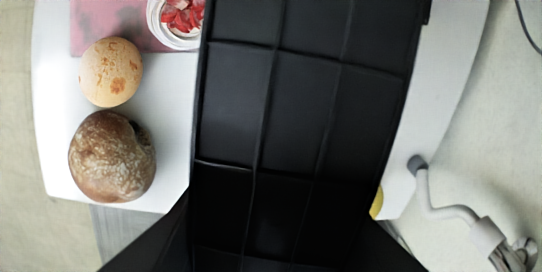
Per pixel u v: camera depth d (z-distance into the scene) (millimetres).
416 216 466
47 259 1533
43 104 244
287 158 95
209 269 117
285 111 89
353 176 95
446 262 374
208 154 96
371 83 83
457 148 397
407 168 397
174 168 319
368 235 97
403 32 76
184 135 302
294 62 83
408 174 408
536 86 249
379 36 78
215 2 78
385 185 407
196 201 104
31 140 1117
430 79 331
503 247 228
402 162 392
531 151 257
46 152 271
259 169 96
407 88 80
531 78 257
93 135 233
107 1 213
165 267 85
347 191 97
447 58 320
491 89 333
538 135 246
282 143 93
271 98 88
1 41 834
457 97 356
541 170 236
